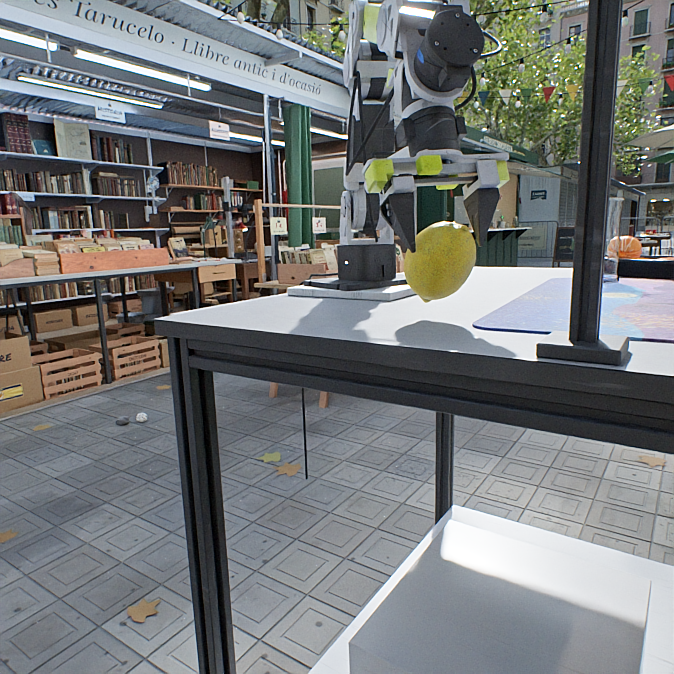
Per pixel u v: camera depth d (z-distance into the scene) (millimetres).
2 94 5177
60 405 3276
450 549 986
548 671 711
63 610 1466
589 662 723
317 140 7847
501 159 575
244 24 3774
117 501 2063
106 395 3454
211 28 3906
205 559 717
